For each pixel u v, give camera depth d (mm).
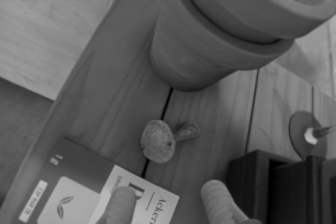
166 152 210
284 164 225
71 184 199
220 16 158
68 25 562
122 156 224
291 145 300
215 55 175
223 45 164
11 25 617
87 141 217
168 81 257
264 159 215
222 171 254
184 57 207
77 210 194
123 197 122
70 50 650
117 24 269
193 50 192
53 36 614
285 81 335
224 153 262
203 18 163
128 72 254
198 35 167
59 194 193
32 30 614
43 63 750
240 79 305
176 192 230
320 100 351
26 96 973
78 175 203
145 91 254
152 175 228
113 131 229
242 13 139
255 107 299
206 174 247
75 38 599
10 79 933
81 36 586
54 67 753
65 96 223
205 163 250
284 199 192
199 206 233
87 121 223
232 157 264
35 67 788
